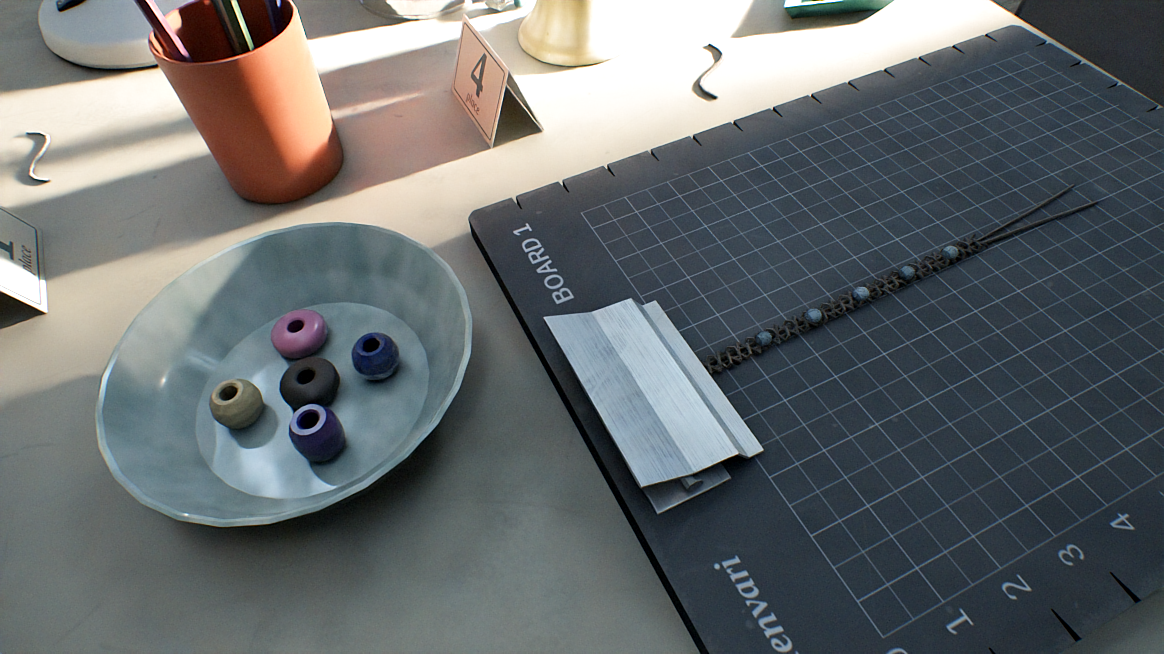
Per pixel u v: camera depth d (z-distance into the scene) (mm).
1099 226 343
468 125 439
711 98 445
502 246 353
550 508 279
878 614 237
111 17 501
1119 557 245
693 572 248
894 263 334
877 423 282
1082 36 620
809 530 256
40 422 316
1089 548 247
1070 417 279
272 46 339
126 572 271
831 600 240
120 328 348
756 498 264
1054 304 315
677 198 370
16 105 478
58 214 405
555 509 279
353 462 291
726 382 297
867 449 275
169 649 252
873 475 268
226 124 356
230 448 297
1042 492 261
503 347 330
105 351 340
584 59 472
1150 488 260
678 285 332
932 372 295
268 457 294
